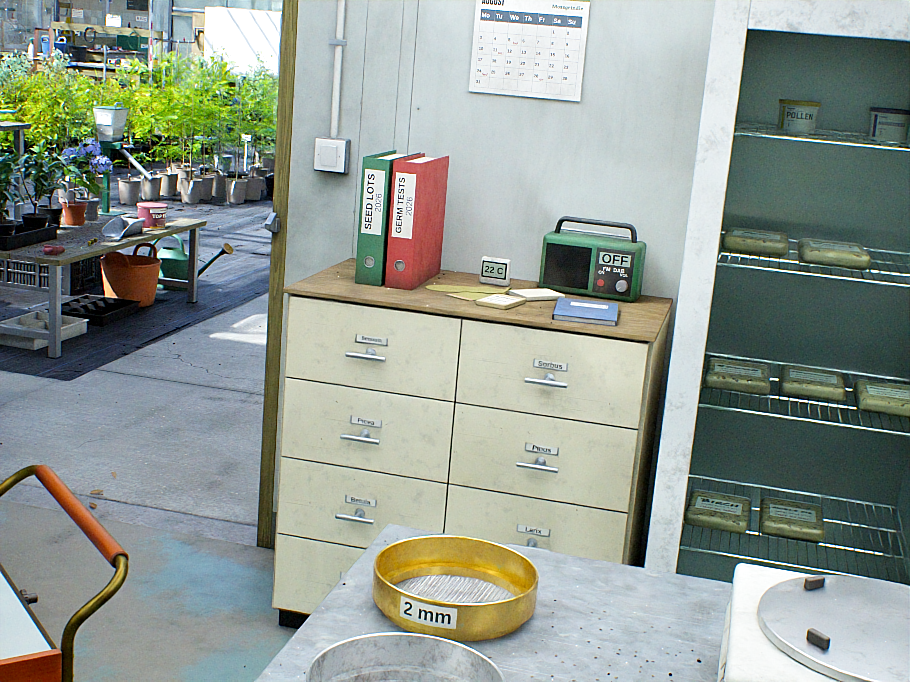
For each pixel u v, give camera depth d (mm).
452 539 1596
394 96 3421
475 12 3313
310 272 3587
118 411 4986
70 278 6879
